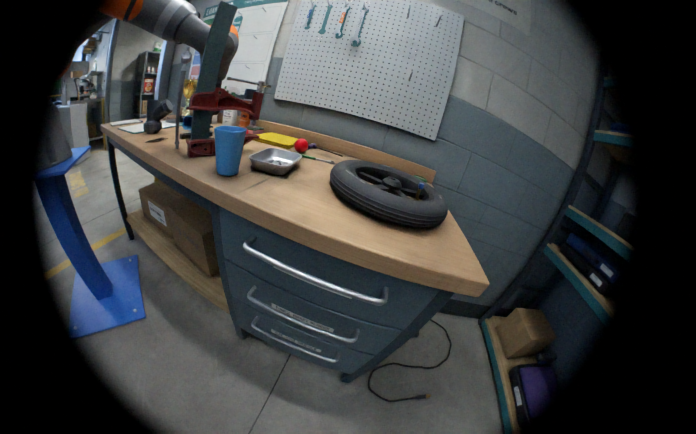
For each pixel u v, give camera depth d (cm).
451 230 39.8
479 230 81.1
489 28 48.2
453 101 66.8
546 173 60.5
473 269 27.0
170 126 65.7
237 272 41.6
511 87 55.2
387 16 59.3
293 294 38.9
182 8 25.4
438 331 89.4
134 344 36.5
